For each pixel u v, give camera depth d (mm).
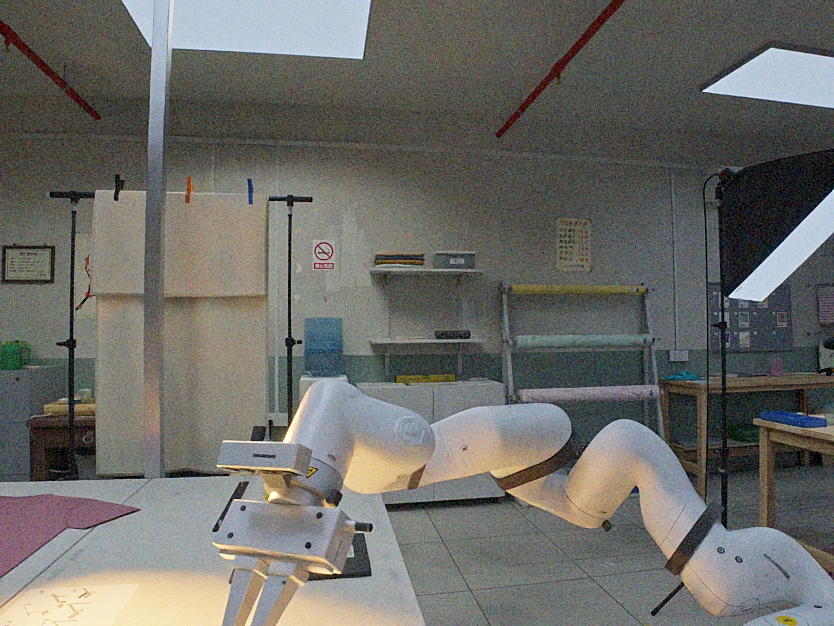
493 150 4058
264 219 2035
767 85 3399
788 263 2154
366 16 2674
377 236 3901
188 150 3684
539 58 3182
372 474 591
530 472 743
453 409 3605
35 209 3492
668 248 4319
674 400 4286
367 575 987
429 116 3998
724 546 621
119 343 1951
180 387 2010
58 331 3497
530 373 4074
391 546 1125
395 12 2699
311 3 2551
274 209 3777
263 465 469
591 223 4203
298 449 466
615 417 4188
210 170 3707
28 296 3469
